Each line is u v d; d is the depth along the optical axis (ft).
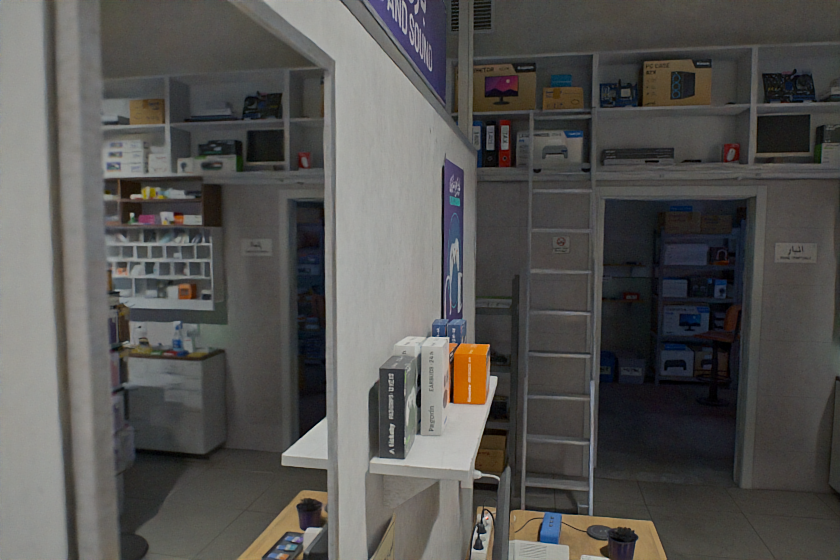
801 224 13.179
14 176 1.015
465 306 7.363
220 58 1.582
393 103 3.618
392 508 3.795
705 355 22.885
